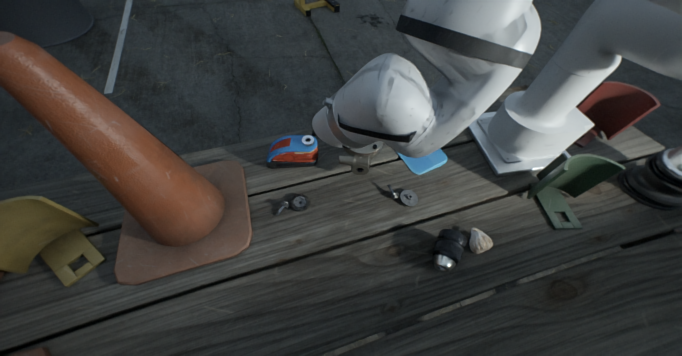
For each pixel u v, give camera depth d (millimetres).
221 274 400
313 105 1546
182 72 1685
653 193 484
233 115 1477
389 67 235
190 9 2160
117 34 1897
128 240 414
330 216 462
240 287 391
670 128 1522
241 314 371
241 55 1818
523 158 530
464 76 239
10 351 362
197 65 1734
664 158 465
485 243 416
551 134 474
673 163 454
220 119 1456
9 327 360
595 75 401
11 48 205
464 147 565
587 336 373
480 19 200
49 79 221
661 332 382
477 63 224
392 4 2352
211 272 401
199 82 1634
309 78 1694
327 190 492
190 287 391
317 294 389
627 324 384
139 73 1661
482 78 233
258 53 1839
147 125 1412
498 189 506
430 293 395
